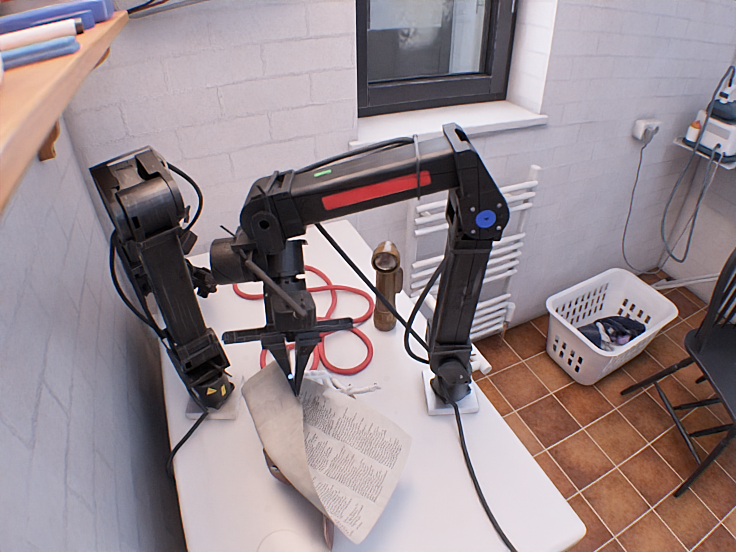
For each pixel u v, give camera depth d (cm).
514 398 173.6
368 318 91.1
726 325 140.8
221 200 111.1
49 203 66.6
